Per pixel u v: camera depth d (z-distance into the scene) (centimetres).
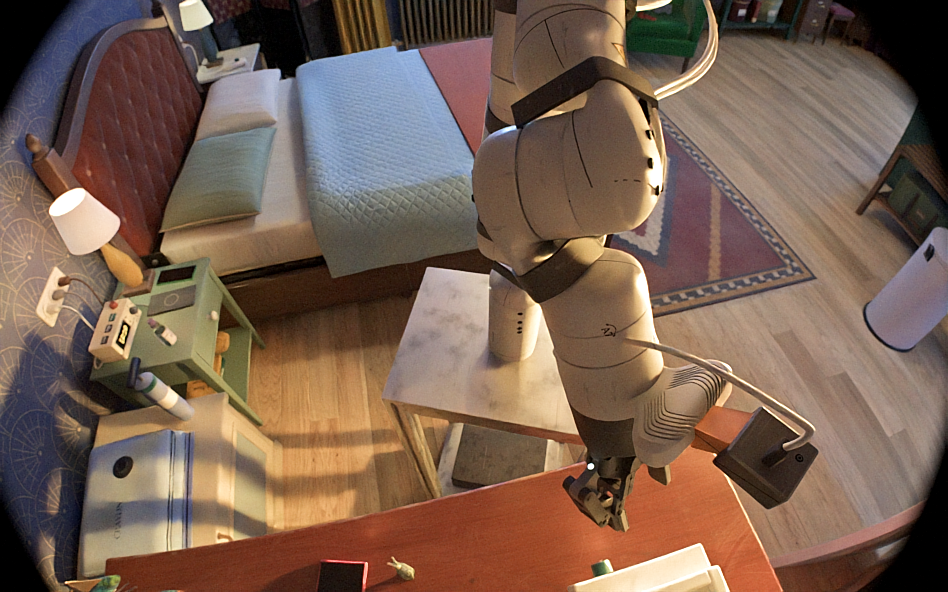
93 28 154.0
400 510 66.4
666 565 54.5
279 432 177.4
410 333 86.5
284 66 357.1
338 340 203.7
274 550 63.1
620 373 27.9
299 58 340.0
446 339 85.2
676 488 66.2
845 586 126.0
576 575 59.8
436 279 94.7
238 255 174.4
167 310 141.1
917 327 170.3
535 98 22.7
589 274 26.4
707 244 230.2
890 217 241.0
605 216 21.6
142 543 97.4
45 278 120.0
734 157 278.4
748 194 255.2
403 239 174.2
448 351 83.6
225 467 125.4
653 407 27.7
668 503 65.0
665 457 25.5
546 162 21.6
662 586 51.3
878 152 284.1
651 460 25.9
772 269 217.9
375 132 192.9
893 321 179.1
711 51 29.0
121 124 159.8
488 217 24.6
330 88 221.7
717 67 361.3
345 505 159.1
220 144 183.6
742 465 22.9
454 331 86.3
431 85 225.1
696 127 300.9
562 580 59.5
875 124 308.9
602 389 28.8
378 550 63.0
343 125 197.8
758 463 22.7
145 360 130.2
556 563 60.9
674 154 280.3
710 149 284.2
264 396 187.6
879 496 146.6
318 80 227.6
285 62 352.7
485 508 66.1
